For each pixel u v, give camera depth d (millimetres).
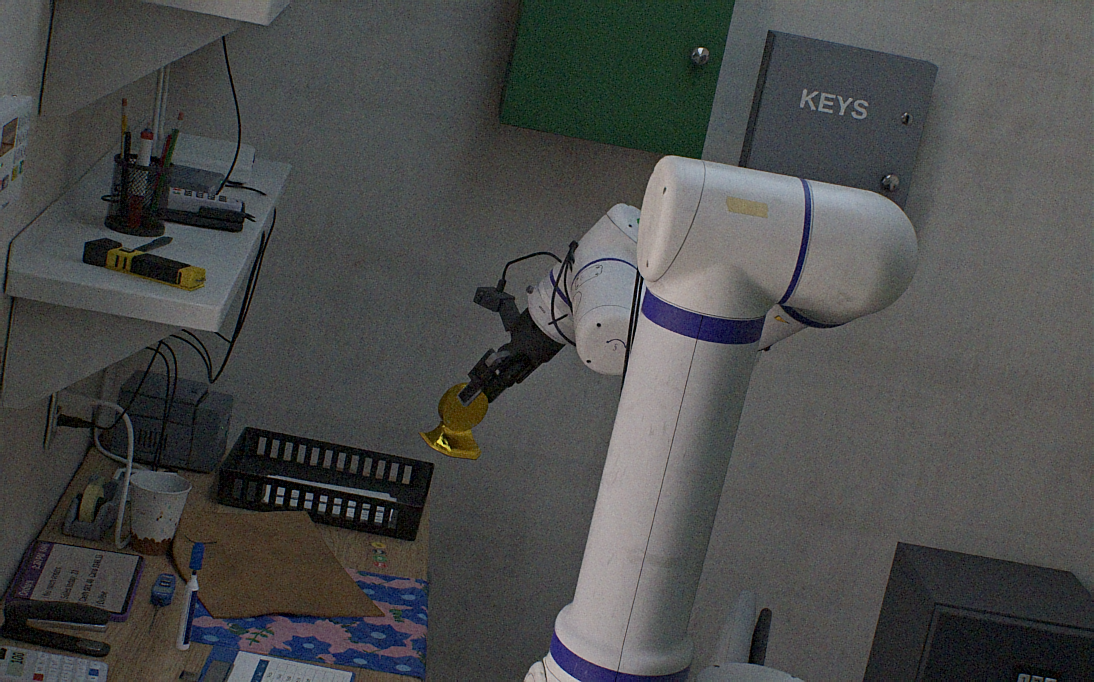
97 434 3549
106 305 2472
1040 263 3802
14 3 2224
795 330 2362
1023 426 3880
